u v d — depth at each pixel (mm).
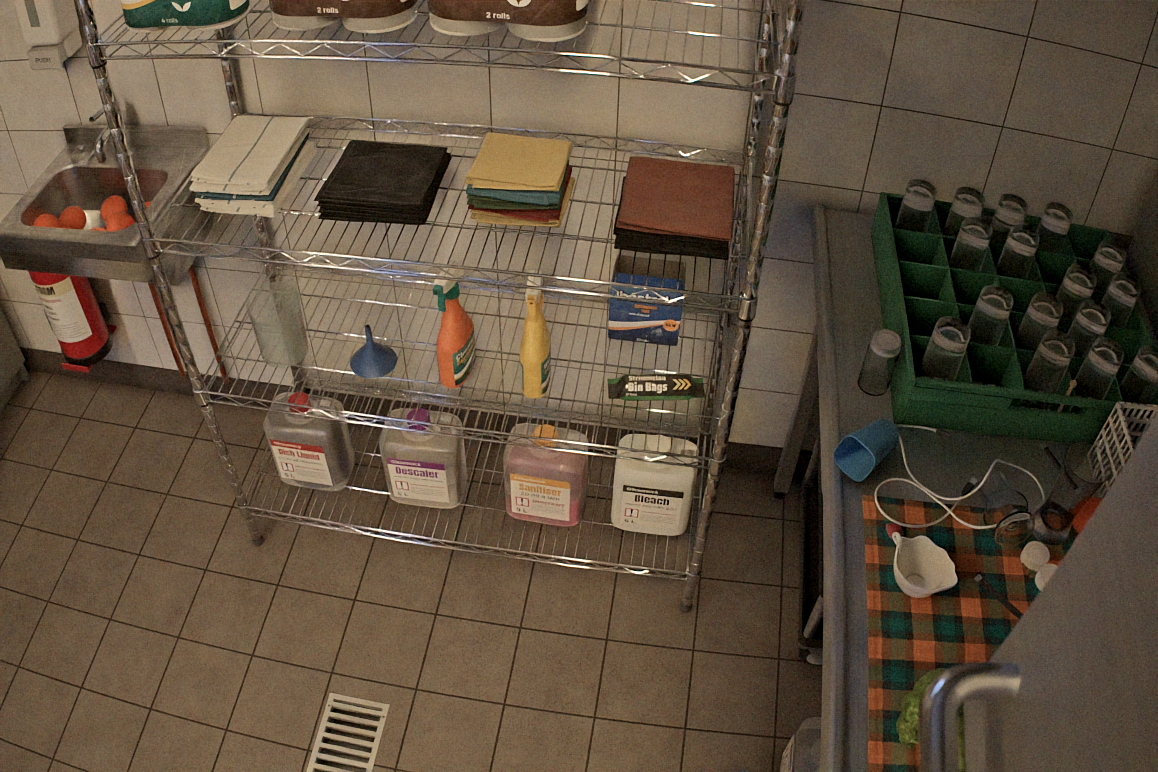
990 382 1528
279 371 2532
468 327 1888
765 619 2196
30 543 2288
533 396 1909
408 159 1726
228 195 1648
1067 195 1763
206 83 1908
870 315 1660
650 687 2076
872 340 1475
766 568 2296
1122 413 1323
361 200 1637
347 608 2207
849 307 1674
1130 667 439
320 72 1857
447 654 2130
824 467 1450
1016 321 1545
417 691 2061
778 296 2087
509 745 1974
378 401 2548
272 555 2304
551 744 1978
